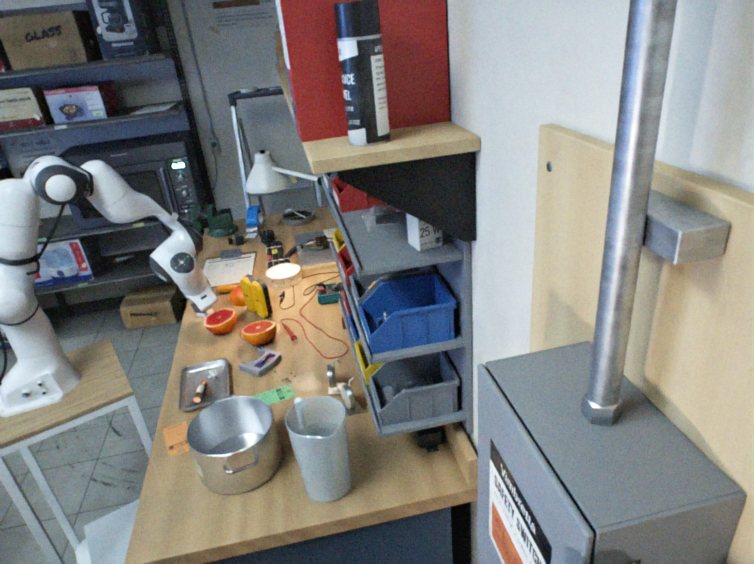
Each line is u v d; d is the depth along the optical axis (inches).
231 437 52.72
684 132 15.83
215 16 130.00
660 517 14.43
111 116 121.43
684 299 16.00
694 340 15.87
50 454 104.37
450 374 44.98
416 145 31.41
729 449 15.21
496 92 28.65
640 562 15.17
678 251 13.77
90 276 135.17
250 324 68.78
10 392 57.96
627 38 12.80
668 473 15.68
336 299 75.02
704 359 15.59
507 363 21.19
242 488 46.16
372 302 44.26
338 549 45.93
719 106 14.42
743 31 13.31
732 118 14.07
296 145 147.45
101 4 110.97
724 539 15.55
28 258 55.68
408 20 33.30
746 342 13.95
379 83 31.06
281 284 80.40
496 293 34.09
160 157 125.95
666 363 17.35
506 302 32.64
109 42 114.31
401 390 46.90
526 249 28.43
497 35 27.27
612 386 16.97
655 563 15.38
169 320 146.11
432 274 44.29
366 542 46.23
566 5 20.72
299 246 90.75
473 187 34.26
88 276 135.05
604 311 15.96
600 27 18.88
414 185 33.43
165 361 130.31
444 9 33.50
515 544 20.33
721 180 14.79
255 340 65.63
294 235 97.93
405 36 33.67
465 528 54.73
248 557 44.22
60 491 95.48
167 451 52.02
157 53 119.42
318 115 34.55
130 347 137.62
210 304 66.68
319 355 64.41
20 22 110.09
